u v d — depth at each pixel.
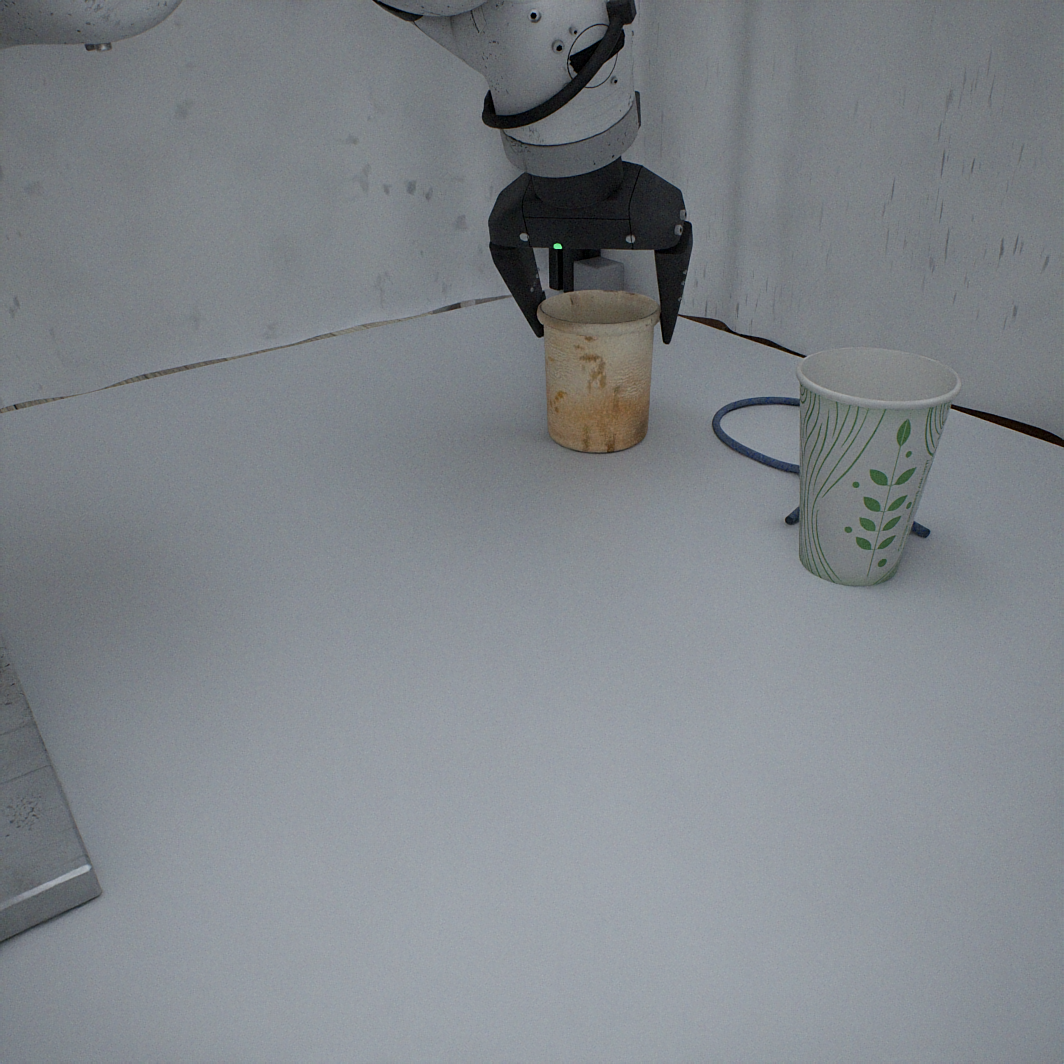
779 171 0.793
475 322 0.923
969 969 0.307
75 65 0.699
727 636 0.471
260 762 0.401
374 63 0.826
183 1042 0.292
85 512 0.600
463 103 0.898
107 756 0.405
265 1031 0.295
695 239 0.891
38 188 0.707
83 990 0.308
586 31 0.459
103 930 0.328
